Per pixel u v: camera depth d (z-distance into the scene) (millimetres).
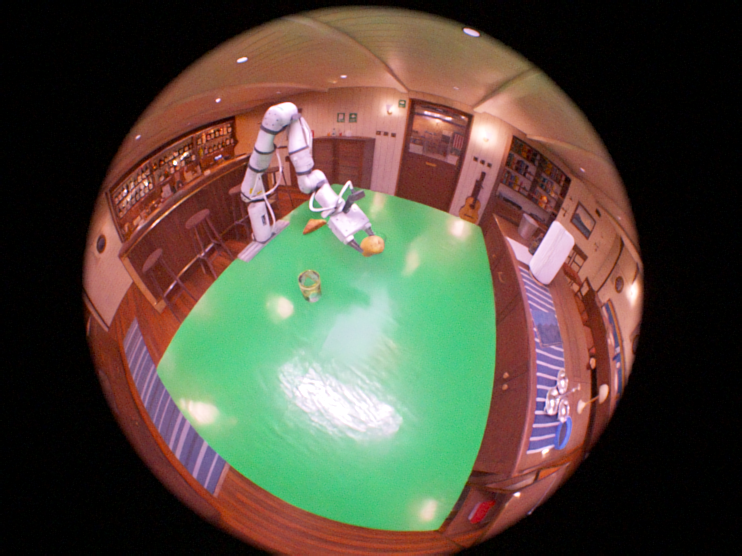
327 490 291
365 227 699
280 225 1022
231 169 1601
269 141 451
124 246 581
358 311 711
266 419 423
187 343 517
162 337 1168
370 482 323
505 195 2061
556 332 608
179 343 504
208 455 613
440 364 590
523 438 319
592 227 1220
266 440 376
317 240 965
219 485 430
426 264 909
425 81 1008
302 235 988
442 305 755
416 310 731
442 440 412
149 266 857
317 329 650
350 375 556
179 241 1430
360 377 554
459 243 1070
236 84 607
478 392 514
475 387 527
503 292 1028
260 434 385
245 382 488
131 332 973
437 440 414
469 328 688
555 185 1438
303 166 561
